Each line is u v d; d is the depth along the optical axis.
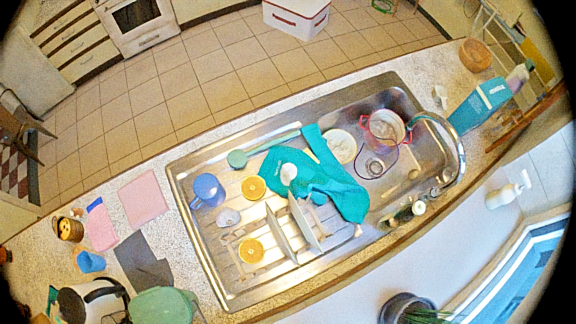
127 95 1.999
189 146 0.843
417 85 0.938
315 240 0.582
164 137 1.852
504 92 0.646
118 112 1.940
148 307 0.518
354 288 0.533
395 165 0.999
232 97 1.966
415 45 2.214
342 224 0.758
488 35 1.733
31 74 1.484
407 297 0.512
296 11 1.943
